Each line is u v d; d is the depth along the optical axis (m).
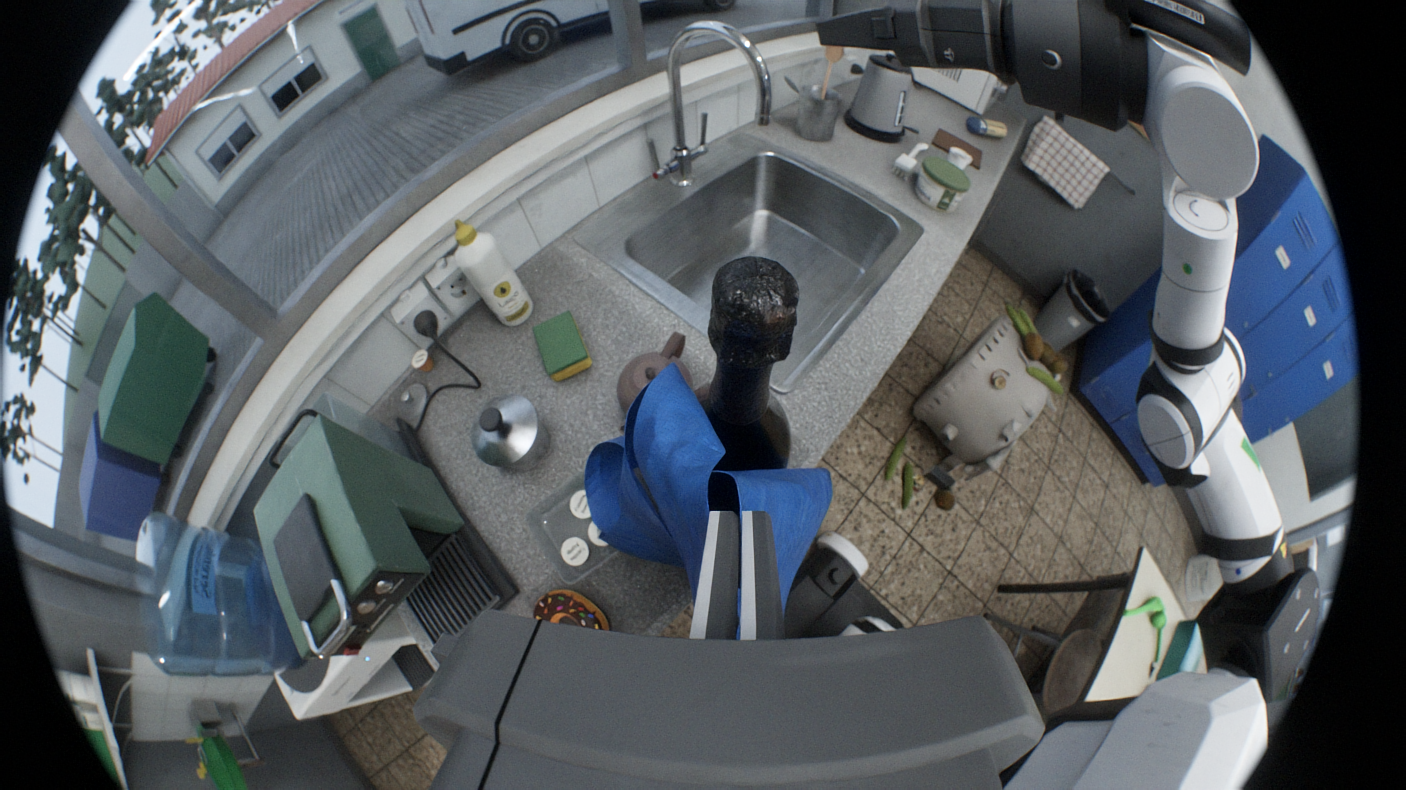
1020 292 1.658
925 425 1.417
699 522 0.153
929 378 1.496
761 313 0.148
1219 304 0.071
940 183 0.615
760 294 0.148
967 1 0.094
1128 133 0.577
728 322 0.155
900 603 1.162
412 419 0.566
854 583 1.068
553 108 0.554
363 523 0.258
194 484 0.323
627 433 0.267
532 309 0.630
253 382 0.396
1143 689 0.298
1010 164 1.246
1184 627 0.292
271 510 0.255
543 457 0.525
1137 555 0.480
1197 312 0.091
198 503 0.323
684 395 0.220
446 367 0.600
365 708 1.036
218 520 0.337
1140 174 0.644
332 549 0.239
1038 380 0.911
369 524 0.266
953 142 0.803
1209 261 0.064
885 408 1.460
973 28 0.105
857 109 0.769
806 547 0.255
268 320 0.376
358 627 0.249
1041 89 0.104
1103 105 0.075
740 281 0.151
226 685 0.384
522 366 0.586
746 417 0.245
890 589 1.188
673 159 0.675
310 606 0.206
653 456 0.197
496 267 0.502
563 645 0.054
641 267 0.643
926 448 1.380
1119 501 1.129
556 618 0.416
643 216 0.697
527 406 0.480
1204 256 0.067
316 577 0.217
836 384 0.537
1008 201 1.403
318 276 0.423
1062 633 0.961
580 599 0.422
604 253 0.663
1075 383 1.365
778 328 0.156
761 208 0.913
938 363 1.521
